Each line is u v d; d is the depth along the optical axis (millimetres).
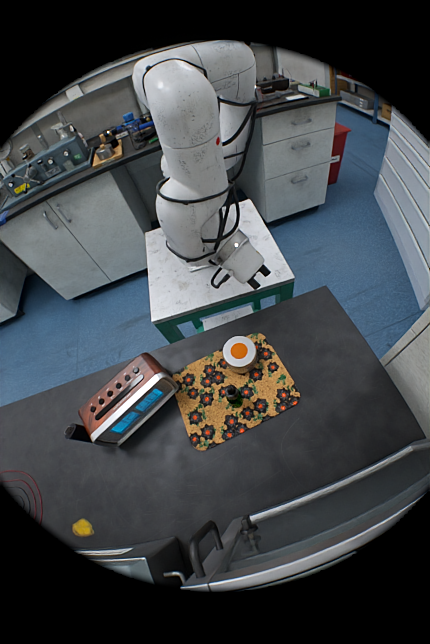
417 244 1279
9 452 495
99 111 1440
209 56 243
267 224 1889
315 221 1827
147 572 269
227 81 276
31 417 536
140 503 401
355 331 493
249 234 680
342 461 377
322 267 1581
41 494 432
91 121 1473
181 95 214
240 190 2251
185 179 306
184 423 466
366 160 2172
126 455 452
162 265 685
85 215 1336
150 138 1222
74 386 559
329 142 1395
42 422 523
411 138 1161
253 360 465
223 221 400
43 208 1218
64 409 531
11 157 1428
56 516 404
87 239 1460
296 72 1536
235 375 494
